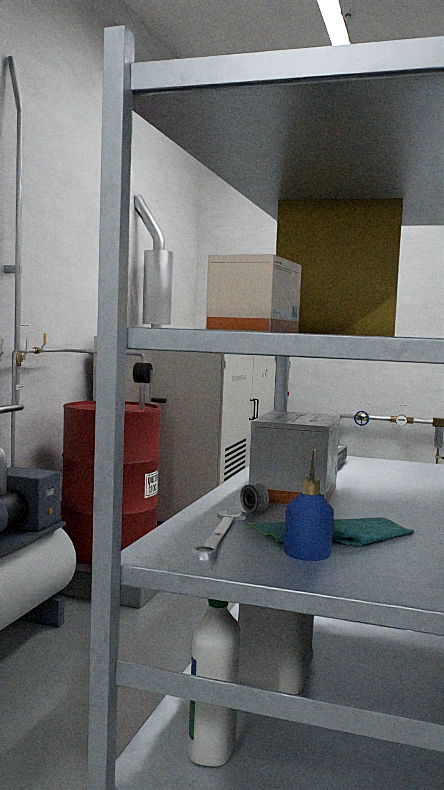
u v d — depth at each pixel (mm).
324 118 1018
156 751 1144
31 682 2905
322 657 1504
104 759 1015
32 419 4078
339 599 923
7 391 3819
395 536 1204
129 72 937
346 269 1608
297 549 1070
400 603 908
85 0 4343
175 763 1114
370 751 1167
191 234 6458
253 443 1415
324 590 944
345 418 6345
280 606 948
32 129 3883
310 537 1062
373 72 846
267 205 1715
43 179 4022
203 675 1093
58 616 3439
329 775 1099
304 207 1620
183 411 4466
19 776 2295
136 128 5173
